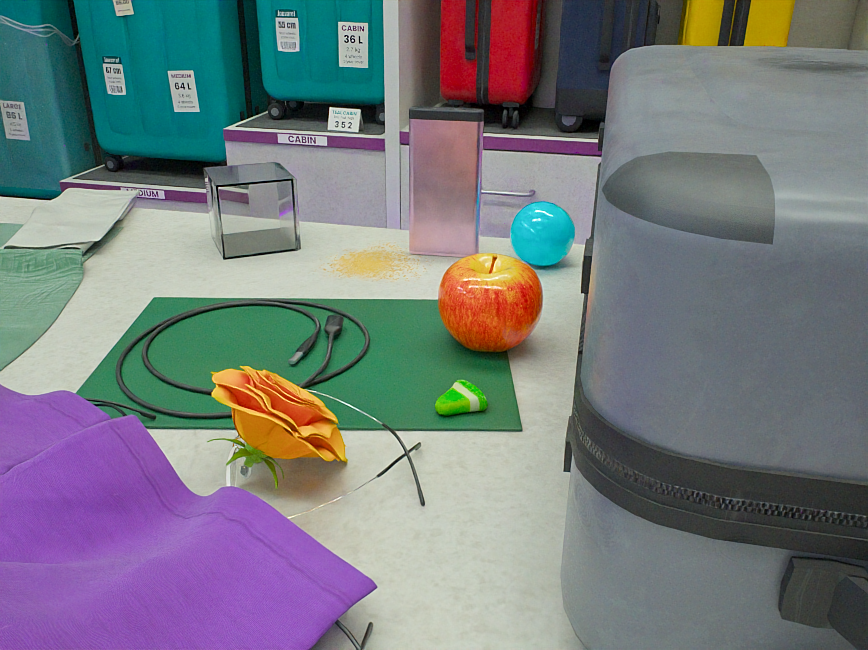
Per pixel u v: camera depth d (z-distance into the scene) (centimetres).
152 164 235.9
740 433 25.2
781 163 25.3
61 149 223.5
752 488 25.7
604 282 27.1
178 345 61.2
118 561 37.9
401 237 86.2
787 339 23.6
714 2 169.7
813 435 24.7
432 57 215.5
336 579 35.1
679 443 26.1
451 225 79.2
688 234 23.6
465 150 75.8
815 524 25.9
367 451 48.7
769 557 26.9
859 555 25.9
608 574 30.1
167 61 206.1
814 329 23.3
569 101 184.6
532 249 75.7
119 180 218.6
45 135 222.2
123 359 58.5
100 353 60.3
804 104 32.5
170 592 33.8
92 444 41.8
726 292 23.6
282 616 33.7
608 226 26.5
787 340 23.6
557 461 47.9
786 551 26.6
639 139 29.7
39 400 48.8
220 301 69.1
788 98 33.8
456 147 75.8
